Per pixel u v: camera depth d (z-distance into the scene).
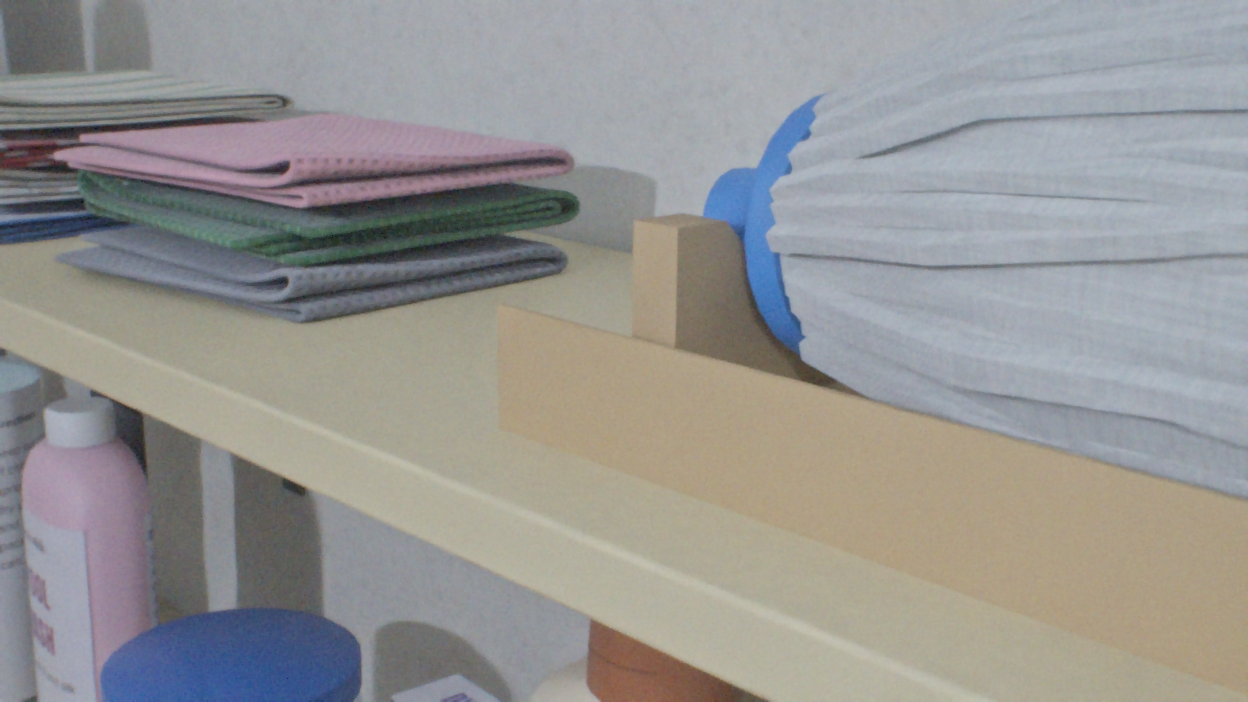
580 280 0.620
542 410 0.407
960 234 0.322
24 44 1.117
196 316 0.547
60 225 0.690
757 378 0.348
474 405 0.443
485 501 0.369
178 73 0.959
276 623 0.758
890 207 0.339
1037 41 0.326
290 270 0.532
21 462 0.884
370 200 0.607
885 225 0.344
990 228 0.316
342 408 0.438
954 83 0.343
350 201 0.542
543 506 0.362
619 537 0.343
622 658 0.460
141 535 0.797
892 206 0.339
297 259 0.533
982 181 0.318
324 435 0.418
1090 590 0.294
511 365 0.413
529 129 0.722
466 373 0.477
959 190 0.324
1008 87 0.322
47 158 0.678
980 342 0.327
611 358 0.383
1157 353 0.293
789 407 0.342
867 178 0.350
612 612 0.340
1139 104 0.297
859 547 0.334
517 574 0.364
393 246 0.565
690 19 0.636
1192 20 0.298
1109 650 0.291
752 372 0.349
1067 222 0.299
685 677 0.457
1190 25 0.298
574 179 0.705
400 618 0.872
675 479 0.373
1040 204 0.306
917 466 0.319
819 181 0.368
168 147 0.591
